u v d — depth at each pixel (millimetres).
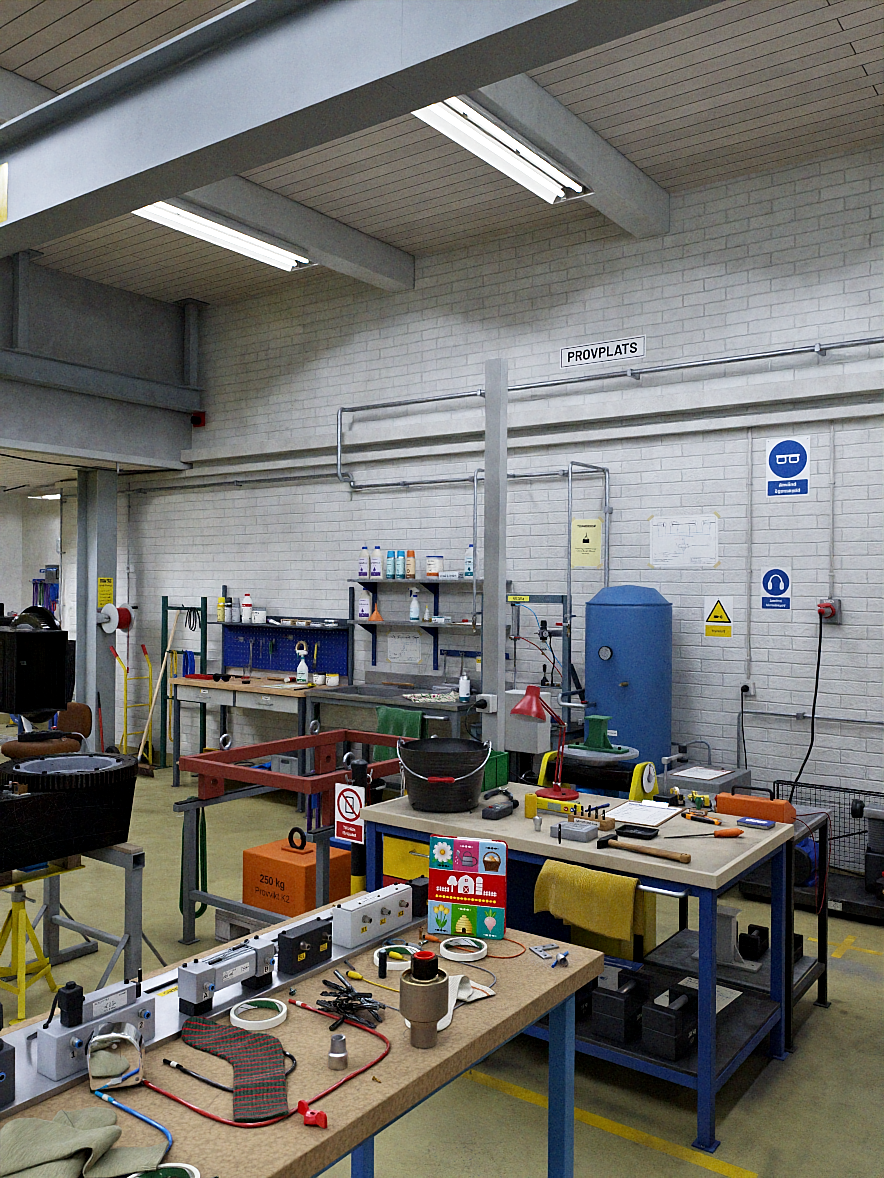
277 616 7745
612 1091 3102
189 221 5501
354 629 7284
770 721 5448
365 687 6983
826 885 3748
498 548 4121
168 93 2241
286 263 6210
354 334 7305
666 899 5009
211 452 8056
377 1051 1539
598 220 6105
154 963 4109
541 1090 3104
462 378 6715
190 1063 1495
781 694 5413
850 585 5202
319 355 7517
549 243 6313
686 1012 3067
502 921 2024
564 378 6241
